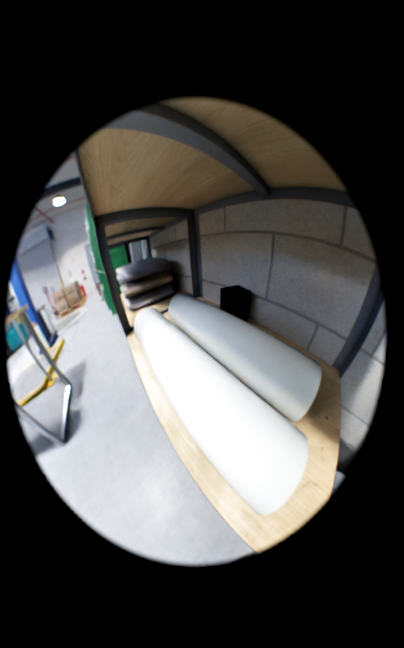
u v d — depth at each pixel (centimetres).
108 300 194.8
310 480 8.9
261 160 12.6
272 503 5.6
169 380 19.3
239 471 9.0
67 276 353.9
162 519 28.2
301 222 20.9
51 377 89.1
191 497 37.1
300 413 13.7
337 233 14.0
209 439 12.3
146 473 45.3
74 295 299.9
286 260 29.5
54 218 213.6
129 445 56.2
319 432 14.1
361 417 14.2
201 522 27.7
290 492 5.2
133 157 10.8
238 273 47.0
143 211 36.2
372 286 9.5
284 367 17.1
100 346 136.5
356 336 16.1
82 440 51.0
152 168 15.4
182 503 34.9
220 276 55.7
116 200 22.8
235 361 24.1
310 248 22.0
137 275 60.1
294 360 16.7
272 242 30.9
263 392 19.8
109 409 73.5
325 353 26.4
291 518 6.0
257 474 7.8
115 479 39.3
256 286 42.5
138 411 74.6
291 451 7.8
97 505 25.2
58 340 163.5
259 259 37.2
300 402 13.9
